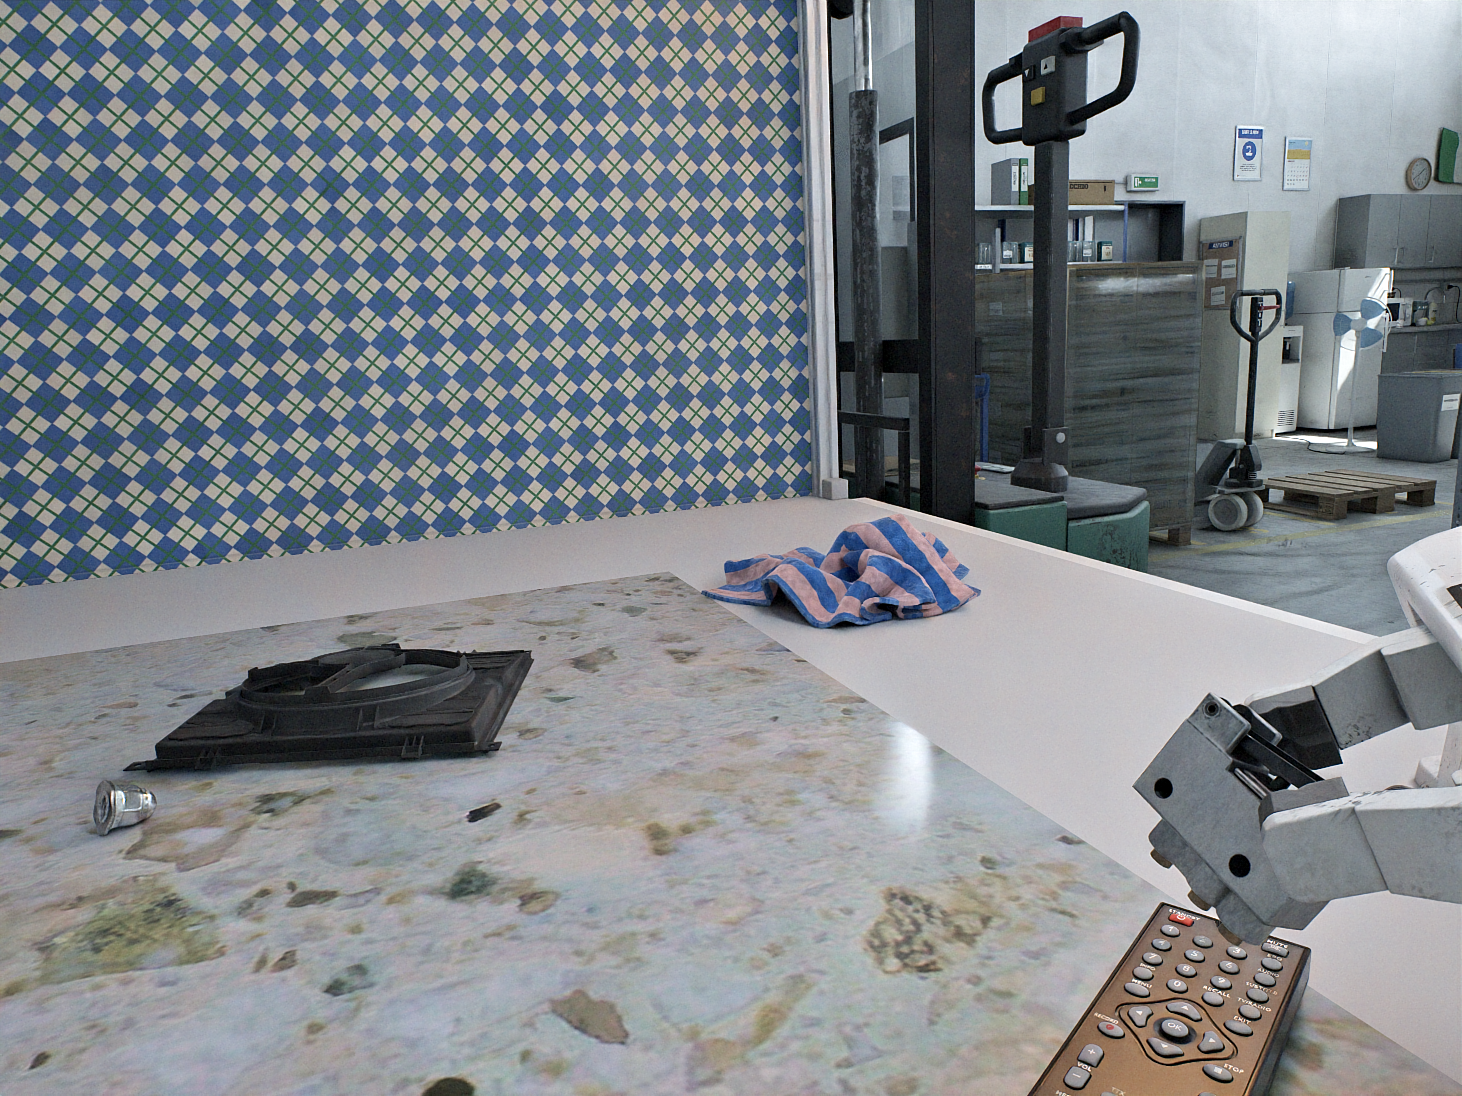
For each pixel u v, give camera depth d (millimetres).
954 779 518
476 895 431
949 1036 331
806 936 390
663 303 1306
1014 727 583
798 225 1356
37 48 1015
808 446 1422
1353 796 191
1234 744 231
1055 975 359
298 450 1176
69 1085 328
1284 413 9012
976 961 370
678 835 475
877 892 418
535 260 1237
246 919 421
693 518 1302
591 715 633
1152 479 4781
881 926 394
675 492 1361
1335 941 372
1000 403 4971
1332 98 8963
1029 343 4702
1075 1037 298
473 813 508
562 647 777
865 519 1237
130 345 1094
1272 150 8831
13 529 1084
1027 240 8119
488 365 1239
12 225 1035
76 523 1106
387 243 1171
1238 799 225
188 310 1108
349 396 1186
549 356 1265
